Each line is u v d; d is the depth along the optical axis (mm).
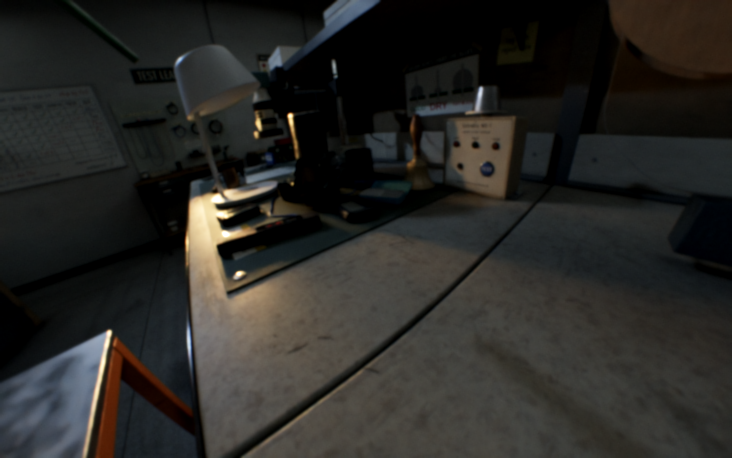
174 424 780
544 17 392
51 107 1611
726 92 248
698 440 69
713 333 107
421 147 771
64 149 1758
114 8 1655
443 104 672
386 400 113
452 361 130
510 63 481
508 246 241
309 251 274
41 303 1626
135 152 2147
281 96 631
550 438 84
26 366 1026
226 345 155
